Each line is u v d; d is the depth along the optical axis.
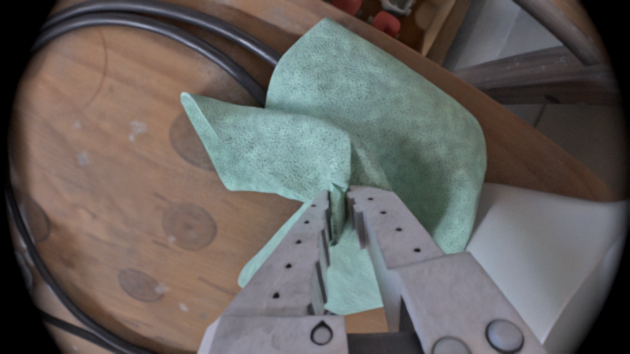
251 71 0.146
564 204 0.106
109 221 0.156
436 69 0.154
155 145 0.149
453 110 0.127
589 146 0.323
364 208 0.094
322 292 0.083
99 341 0.165
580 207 0.098
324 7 0.142
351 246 0.120
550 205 0.110
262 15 0.140
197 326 0.177
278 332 0.052
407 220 0.085
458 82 0.157
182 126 0.149
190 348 0.180
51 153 0.144
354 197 0.102
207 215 0.161
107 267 0.162
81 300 0.166
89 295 0.165
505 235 0.115
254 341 0.051
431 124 0.120
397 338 0.051
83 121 0.142
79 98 0.139
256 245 0.168
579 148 0.338
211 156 0.151
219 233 0.164
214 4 0.136
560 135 0.376
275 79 0.131
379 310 0.186
